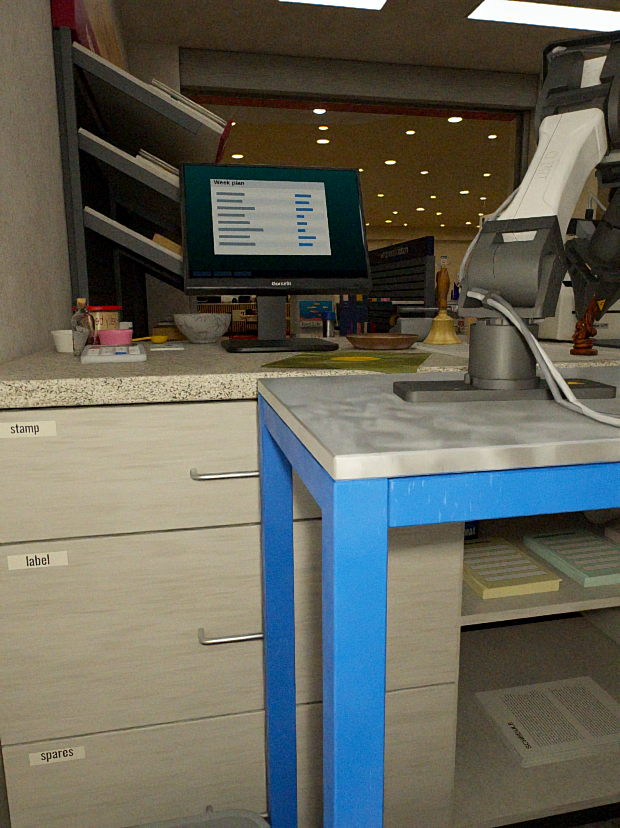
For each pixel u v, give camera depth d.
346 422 0.464
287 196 1.191
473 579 1.103
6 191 1.074
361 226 1.209
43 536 0.816
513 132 5.332
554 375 0.480
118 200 2.518
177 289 4.619
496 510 0.396
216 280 1.129
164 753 0.910
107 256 2.365
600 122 0.648
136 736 0.895
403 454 0.373
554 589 1.095
